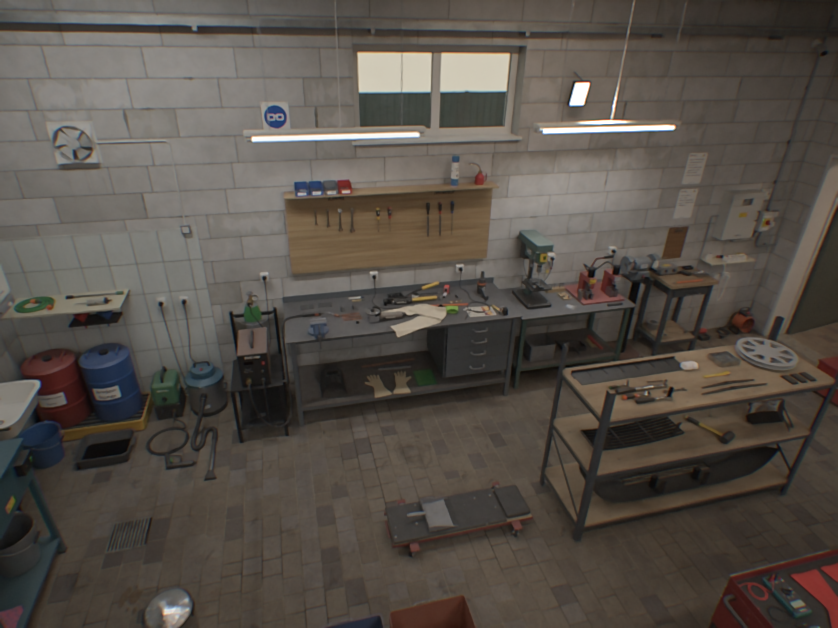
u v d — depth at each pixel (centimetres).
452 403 487.5
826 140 514.9
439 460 422.9
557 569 339.2
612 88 453.8
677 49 452.1
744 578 241.5
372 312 437.5
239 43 370.6
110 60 356.8
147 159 390.1
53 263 407.2
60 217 393.7
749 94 489.4
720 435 359.2
